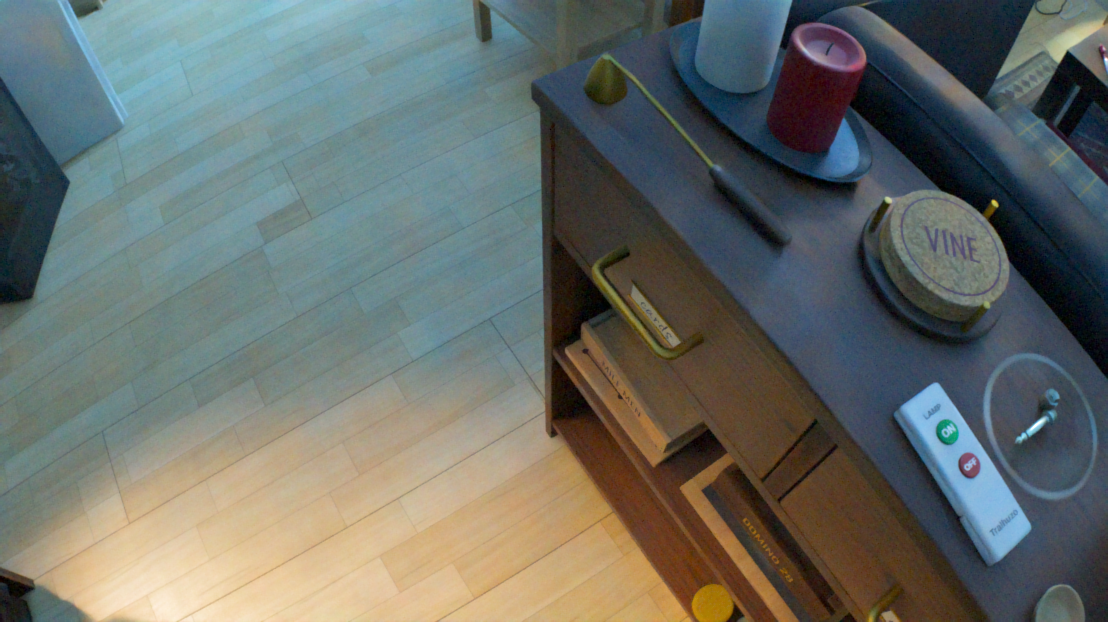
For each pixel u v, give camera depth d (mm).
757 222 427
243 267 1297
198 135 1496
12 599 882
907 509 341
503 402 1155
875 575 412
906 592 384
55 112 1353
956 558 324
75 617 935
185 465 1088
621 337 809
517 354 1200
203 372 1180
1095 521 326
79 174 1453
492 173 1409
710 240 429
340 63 1608
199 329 1226
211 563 1004
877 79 488
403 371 1183
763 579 693
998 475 334
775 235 421
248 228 1346
